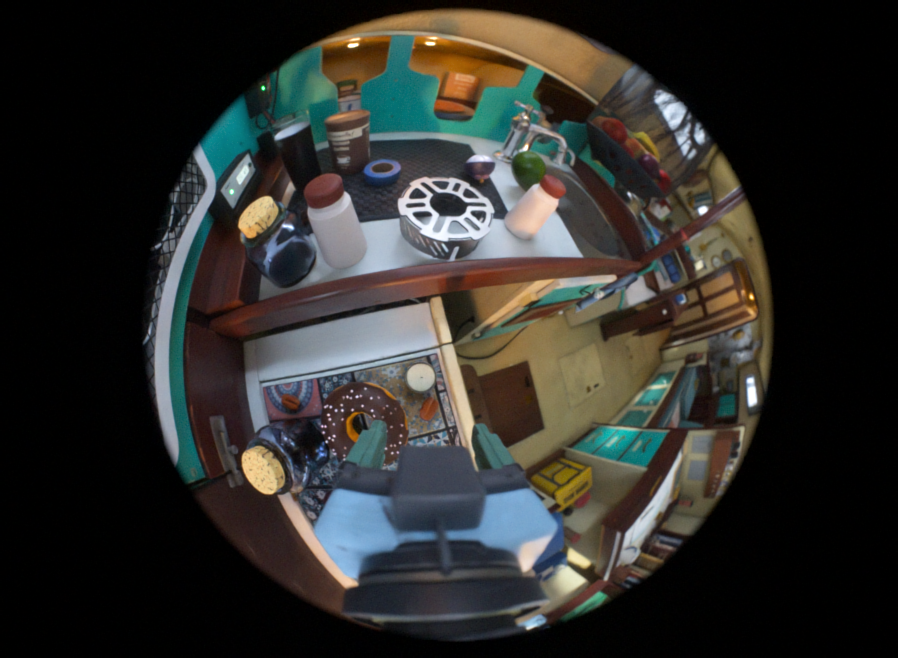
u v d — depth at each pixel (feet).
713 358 3.127
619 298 3.079
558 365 4.195
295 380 0.644
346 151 0.674
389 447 0.558
